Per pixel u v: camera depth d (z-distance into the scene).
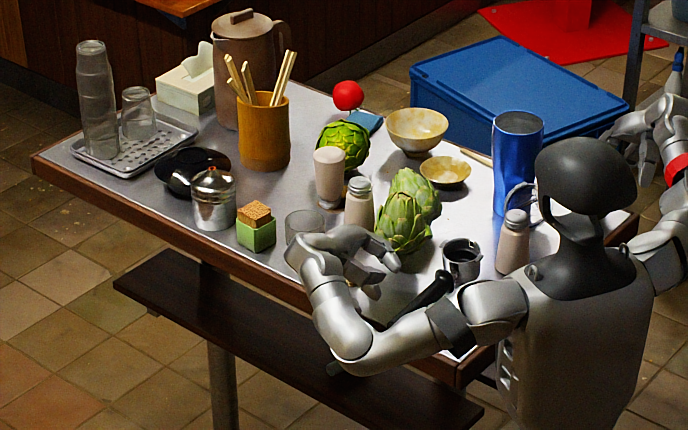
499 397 3.292
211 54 2.684
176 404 3.271
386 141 2.533
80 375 3.362
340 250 1.993
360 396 2.367
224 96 2.528
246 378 3.354
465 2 5.107
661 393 3.305
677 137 2.082
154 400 3.284
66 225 3.935
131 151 2.487
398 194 2.148
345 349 1.820
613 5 5.219
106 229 3.920
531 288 1.795
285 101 2.422
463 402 2.354
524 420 1.888
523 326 1.798
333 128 2.386
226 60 2.333
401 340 1.802
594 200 1.694
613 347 1.846
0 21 4.523
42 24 4.370
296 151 2.502
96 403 3.273
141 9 4.000
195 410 3.253
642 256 1.867
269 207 2.339
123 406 3.265
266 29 2.473
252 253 2.221
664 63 4.825
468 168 2.413
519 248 2.132
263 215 2.198
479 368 2.016
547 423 1.891
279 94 2.421
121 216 2.381
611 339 1.834
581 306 1.787
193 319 2.554
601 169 1.699
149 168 2.450
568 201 1.711
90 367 3.388
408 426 2.302
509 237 2.125
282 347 2.483
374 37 4.708
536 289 1.792
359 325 1.832
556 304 1.778
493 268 2.185
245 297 2.614
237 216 2.315
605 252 1.803
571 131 3.772
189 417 3.232
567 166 1.715
